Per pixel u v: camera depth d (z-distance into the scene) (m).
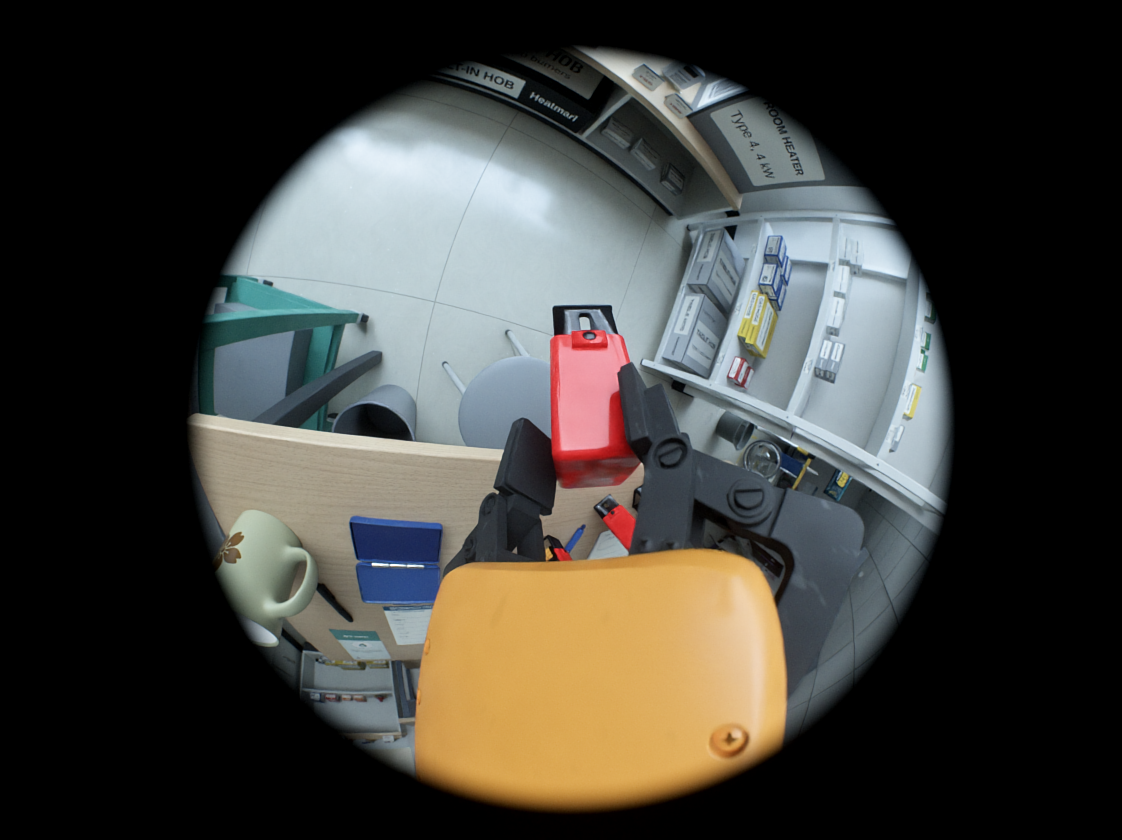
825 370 0.560
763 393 0.982
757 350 0.848
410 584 0.241
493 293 0.781
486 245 0.683
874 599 1.007
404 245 0.552
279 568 0.110
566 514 0.349
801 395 0.598
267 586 0.085
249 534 0.095
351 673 0.988
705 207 0.737
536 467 0.107
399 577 0.231
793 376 0.848
